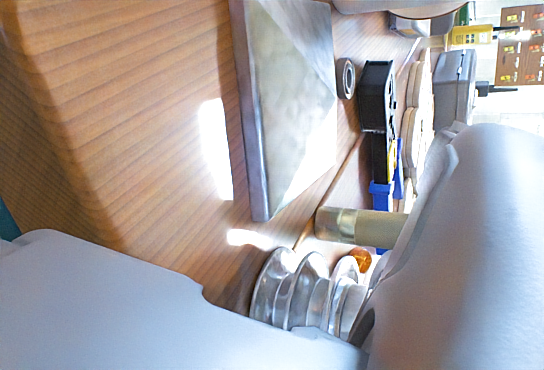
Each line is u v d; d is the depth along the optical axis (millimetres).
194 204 166
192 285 51
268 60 186
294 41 197
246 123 192
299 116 207
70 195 122
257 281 216
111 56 123
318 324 211
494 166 51
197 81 161
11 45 99
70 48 111
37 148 116
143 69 135
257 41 180
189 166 161
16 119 112
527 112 4120
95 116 120
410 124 586
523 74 3943
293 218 258
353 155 372
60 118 110
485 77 4109
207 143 170
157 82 142
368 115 370
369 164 430
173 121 151
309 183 247
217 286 185
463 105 846
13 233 213
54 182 121
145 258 143
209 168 173
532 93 4016
